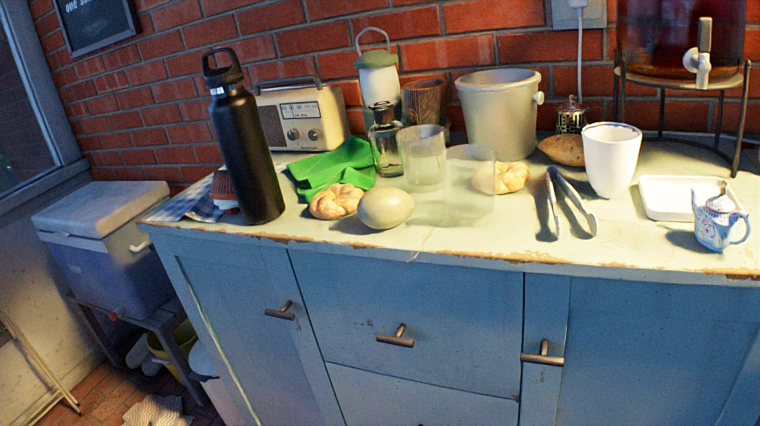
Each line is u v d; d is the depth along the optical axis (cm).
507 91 66.0
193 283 84.0
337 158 81.1
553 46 76.2
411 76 91.1
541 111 83.2
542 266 47.3
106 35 120.5
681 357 47.0
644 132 73.8
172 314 127.5
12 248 136.2
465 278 54.2
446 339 60.9
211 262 77.4
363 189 71.6
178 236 76.7
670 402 50.8
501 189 61.3
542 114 83.4
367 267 60.3
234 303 80.9
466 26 81.2
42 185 144.1
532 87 67.3
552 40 75.7
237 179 63.7
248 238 66.2
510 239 51.7
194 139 128.3
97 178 164.5
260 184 64.4
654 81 51.7
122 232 118.7
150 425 134.4
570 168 66.3
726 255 40.1
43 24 134.5
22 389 137.1
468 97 70.2
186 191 88.8
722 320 42.4
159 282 131.4
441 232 56.1
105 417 141.1
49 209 131.6
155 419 132.9
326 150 92.3
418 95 74.3
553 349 53.8
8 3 126.3
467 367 62.0
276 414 98.2
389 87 82.7
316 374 79.8
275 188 66.7
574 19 70.5
